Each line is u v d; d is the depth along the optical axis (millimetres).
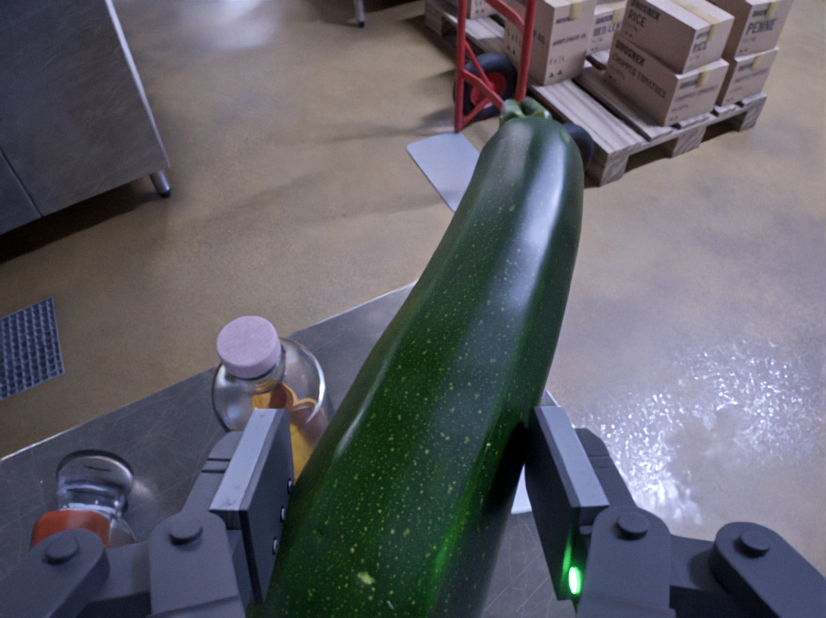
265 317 1627
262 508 105
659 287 1662
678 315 1602
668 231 1791
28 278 1734
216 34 2584
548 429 119
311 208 1876
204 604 70
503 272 141
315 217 1851
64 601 73
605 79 2038
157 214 1882
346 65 2375
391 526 112
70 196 1680
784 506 1269
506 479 128
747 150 2031
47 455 451
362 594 106
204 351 1564
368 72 2338
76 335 1601
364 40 2495
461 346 131
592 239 1775
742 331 1565
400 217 1843
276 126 2139
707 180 1932
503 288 139
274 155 2039
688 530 1252
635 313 1609
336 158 2019
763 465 1333
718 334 1561
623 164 1879
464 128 2104
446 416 124
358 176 1961
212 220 1856
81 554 82
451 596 113
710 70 1760
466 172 1954
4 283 1725
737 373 1487
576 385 1482
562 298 149
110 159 1665
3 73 1329
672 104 1806
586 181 1929
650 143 1865
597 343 1555
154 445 457
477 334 133
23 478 438
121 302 1668
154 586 77
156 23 2692
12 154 1492
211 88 2311
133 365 1540
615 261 1722
